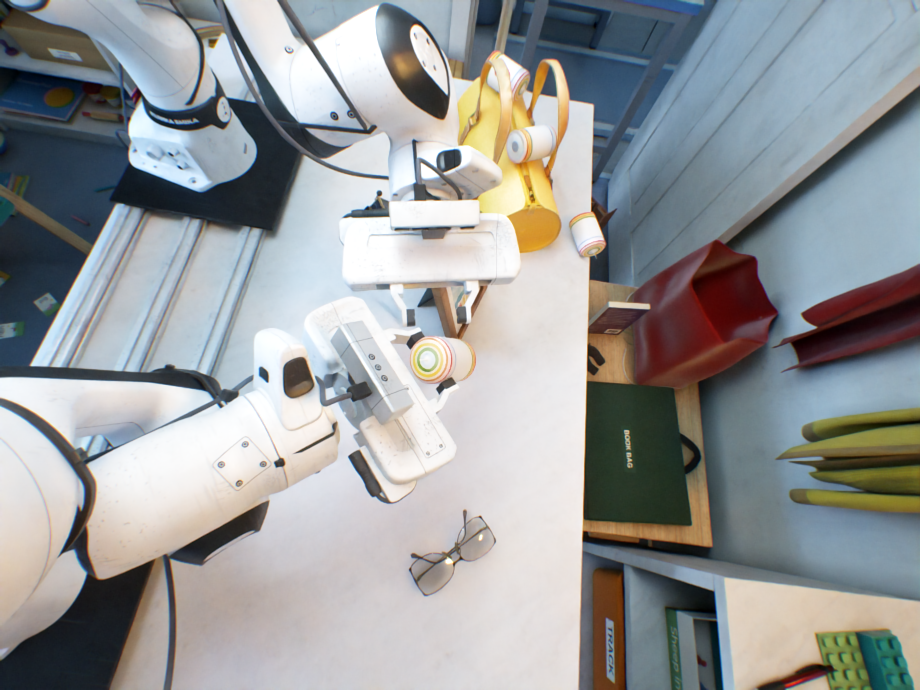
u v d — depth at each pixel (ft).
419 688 1.864
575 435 2.335
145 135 2.319
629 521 3.350
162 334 2.297
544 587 2.054
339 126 1.366
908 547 2.226
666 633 2.759
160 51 1.861
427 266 1.495
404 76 1.225
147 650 1.816
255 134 2.693
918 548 2.182
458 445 2.252
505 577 2.053
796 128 2.995
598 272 6.076
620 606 3.090
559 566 2.094
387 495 1.198
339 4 4.690
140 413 1.137
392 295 1.494
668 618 2.763
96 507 0.848
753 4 3.703
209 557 1.164
